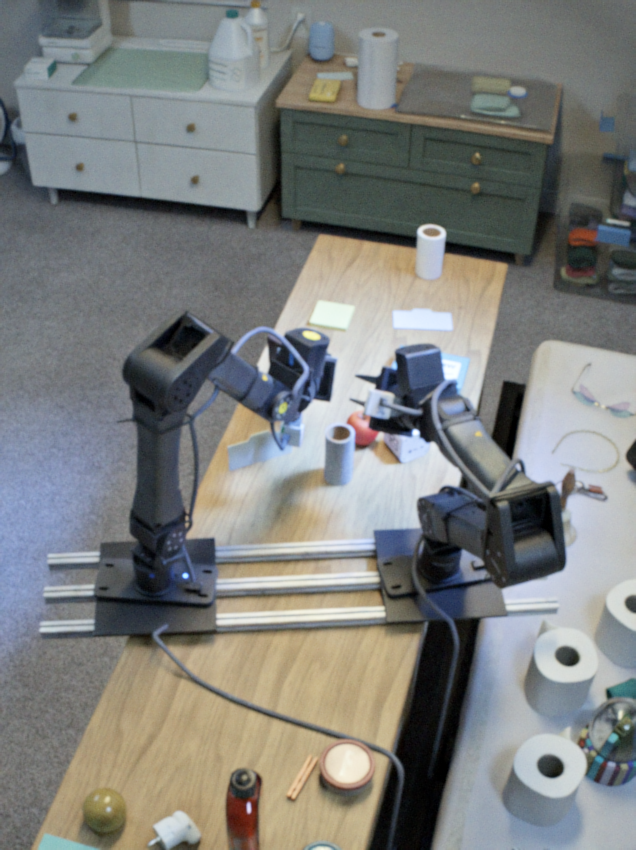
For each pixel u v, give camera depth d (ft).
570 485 5.987
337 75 11.155
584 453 6.791
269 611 5.359
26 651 8.252
